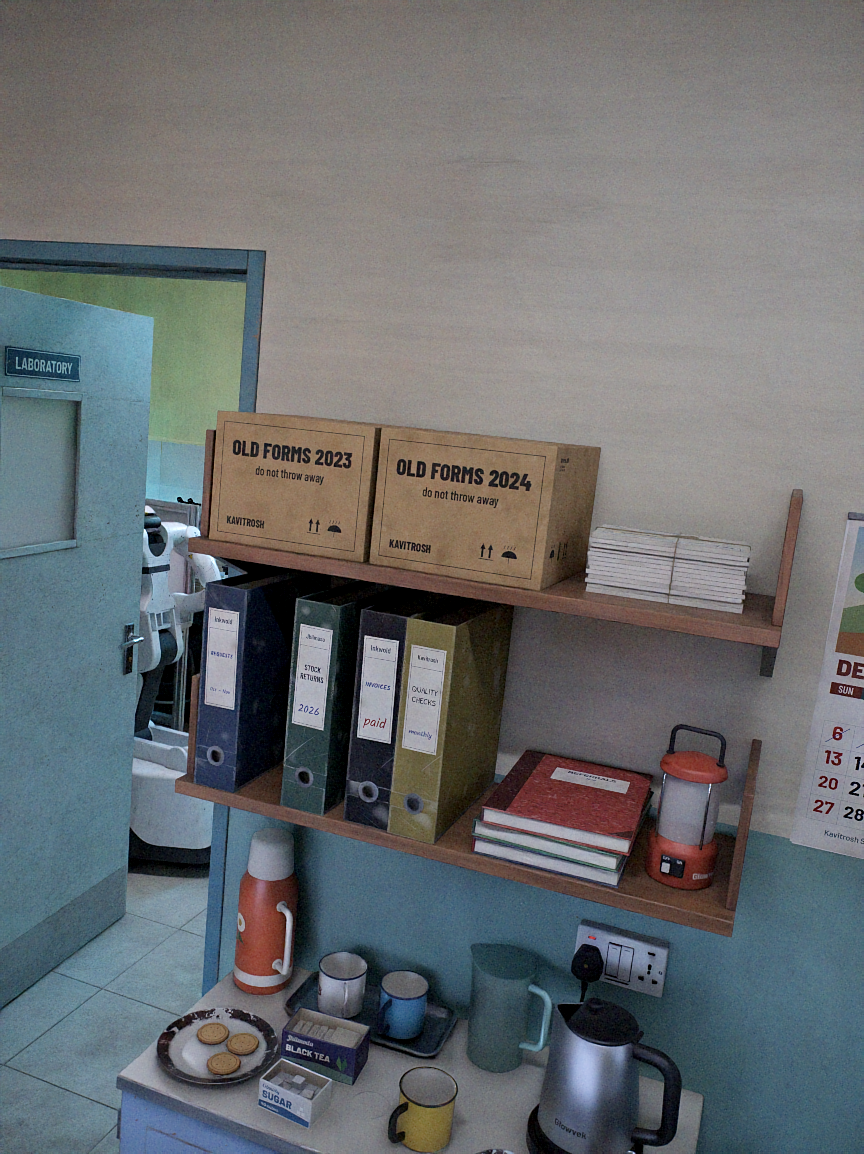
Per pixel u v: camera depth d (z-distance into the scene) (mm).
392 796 1405
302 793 1456
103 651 3104
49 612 2827
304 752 1446
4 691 2694
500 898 1679
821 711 1454
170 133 1713
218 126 1679
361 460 1369
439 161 1552
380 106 1574
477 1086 1557
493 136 1517
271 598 1517
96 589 3023
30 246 1842
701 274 1437
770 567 1455
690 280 1443
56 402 2752
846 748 1449
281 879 1716
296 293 1667
